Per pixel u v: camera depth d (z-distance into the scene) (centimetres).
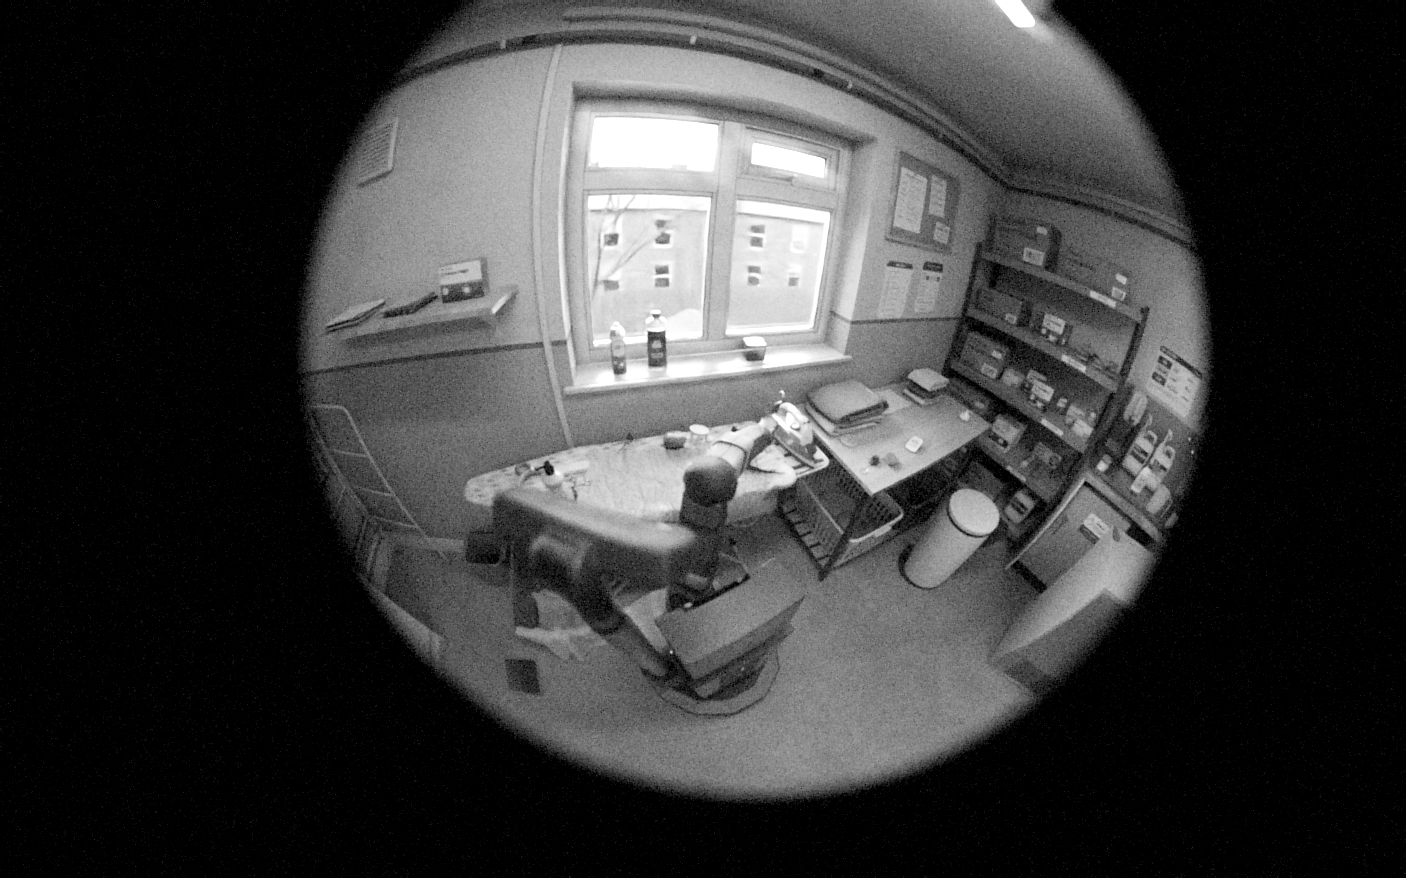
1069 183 113.1
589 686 65.7
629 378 112.0
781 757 45.1
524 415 97.8
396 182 42.7
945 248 151.9
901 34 62.1
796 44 75.2
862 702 69.8
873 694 73.0
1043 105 62.8
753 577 43.6
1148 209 60.4
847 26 66.1
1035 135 91.8
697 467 52.9
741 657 43.4
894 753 37.7
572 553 19.0
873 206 122.6
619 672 77.5
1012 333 149.4
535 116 60.4
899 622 109.7
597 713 53.5
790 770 37.7
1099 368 99.5
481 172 60.0
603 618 22.0
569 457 92.8
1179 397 53.9
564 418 104.1
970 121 114.5
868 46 76.9
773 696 76.7
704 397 128.3
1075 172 101.9
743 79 80.1
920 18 48.9
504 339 84.8
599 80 63.4
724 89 79.9
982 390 185.2
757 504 94.7
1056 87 46.0
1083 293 102.5
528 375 93.4
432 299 61.0
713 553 53.3
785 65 79.0
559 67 55.2
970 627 96.0
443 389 78.2
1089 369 102.3
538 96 57.4
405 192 46.7
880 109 102.6
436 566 83.4
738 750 48.6
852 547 141.5
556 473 70.2
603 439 116.6
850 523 115.5
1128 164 51.7
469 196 61.2
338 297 39.4
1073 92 41.3
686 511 52.4
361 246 41.6
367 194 35.9
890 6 47.8
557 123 64.8
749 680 71.5
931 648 90.8
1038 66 41.9
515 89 52.3
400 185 44.3
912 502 169.4
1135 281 84.2
